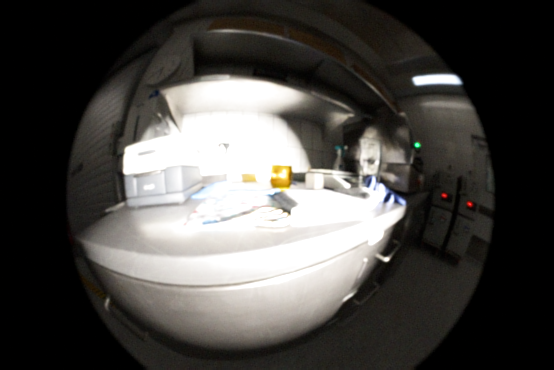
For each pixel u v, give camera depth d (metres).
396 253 0.410
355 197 0.243
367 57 0.744
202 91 0.349
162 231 0.112
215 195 0.329
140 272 0.060
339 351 0.305
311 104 0.551
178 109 0.413
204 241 0.111
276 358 0.316
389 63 0.626
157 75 0.257
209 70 0.459
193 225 0.137
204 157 0.639
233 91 0.411
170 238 0.103
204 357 0.133
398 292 0.588
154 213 0.165
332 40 0.618
